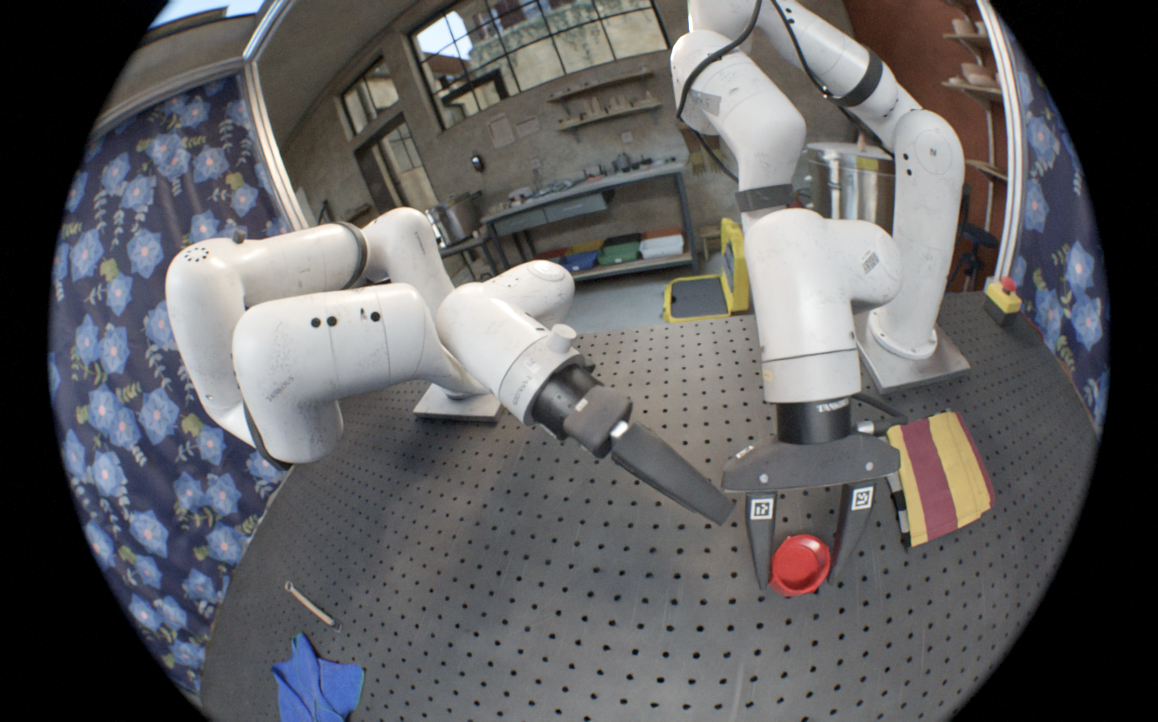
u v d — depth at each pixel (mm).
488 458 394
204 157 238
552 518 299
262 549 294
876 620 93
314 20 830
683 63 218
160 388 196
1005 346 155
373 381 198
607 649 179
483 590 242
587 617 210
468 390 293
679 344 466
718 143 1887
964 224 151
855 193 1109
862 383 284
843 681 66
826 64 170
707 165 2069
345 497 387
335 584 250
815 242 158
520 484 347
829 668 84
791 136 191
